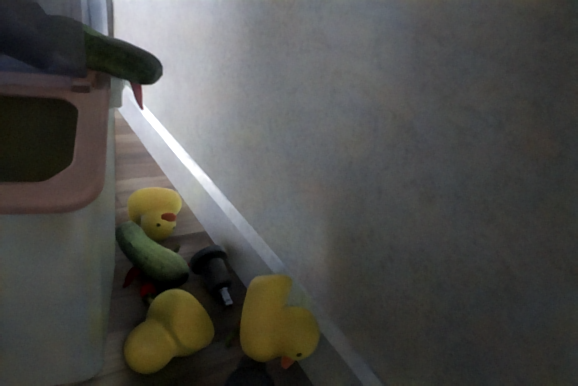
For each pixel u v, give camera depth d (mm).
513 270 337
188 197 922
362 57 450
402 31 403
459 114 361
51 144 703
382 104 432
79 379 541
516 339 342
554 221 309
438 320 402
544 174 311
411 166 408
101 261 504
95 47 535
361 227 477
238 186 736
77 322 503
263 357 521
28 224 435
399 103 413
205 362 583
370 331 483
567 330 311
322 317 549
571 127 294
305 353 518
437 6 370
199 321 541
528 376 338
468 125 355
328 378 539
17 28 516
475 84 347
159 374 561
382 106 432
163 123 1062
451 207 376
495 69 333
